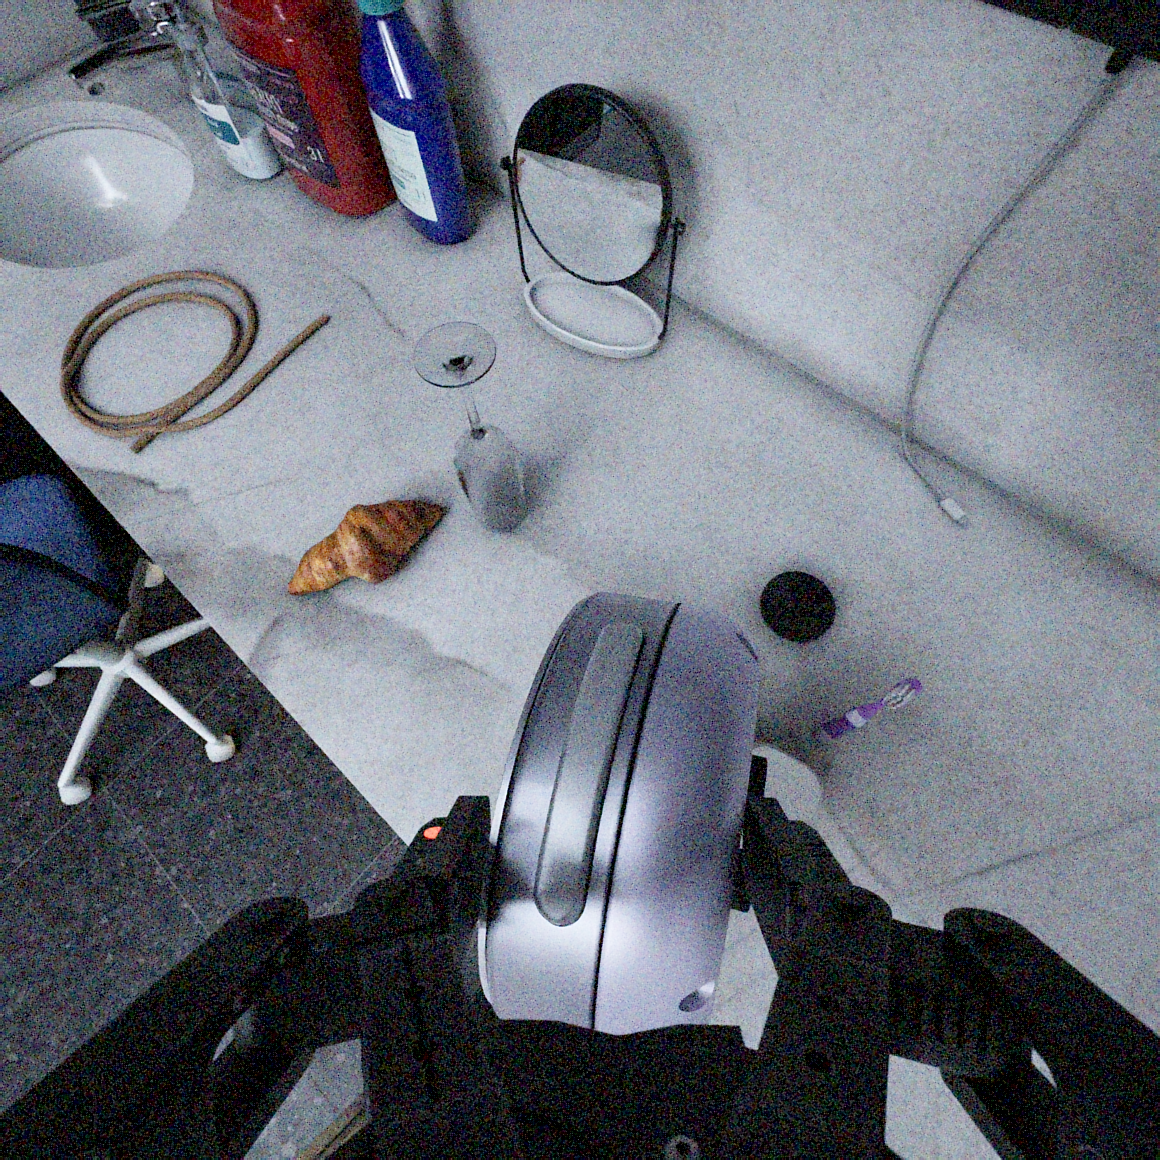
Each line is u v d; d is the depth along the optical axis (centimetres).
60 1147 6.2
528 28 61.1
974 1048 8.9
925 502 60.9
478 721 54.0
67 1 96.4
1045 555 58.1
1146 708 52.1
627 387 68.2
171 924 134.2
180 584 60.6
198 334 74.2
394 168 72.5
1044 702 52.7
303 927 9.8
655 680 13.3
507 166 60.8
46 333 75.3
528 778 12.7
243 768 147.1
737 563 59.1
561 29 58.6
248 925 9.7
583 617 15.3
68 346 73.1
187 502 64.5
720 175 57.9
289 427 67.9
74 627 101.2
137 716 153.3
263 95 71.4
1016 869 47.7
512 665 55.9
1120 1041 7.3
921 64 41.7
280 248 79.7
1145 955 45.1
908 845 48.6
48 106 95.4
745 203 58.1
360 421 67.8
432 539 61.5
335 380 70.4
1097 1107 6.8
